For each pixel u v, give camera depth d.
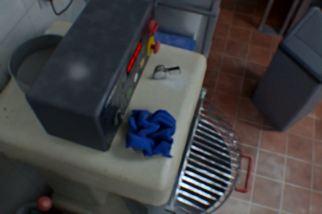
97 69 0.668
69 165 0.788
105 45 0.708
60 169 0.855
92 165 0.757
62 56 0.685
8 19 0.884
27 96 0.626
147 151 0.735
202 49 1.831
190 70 0.915
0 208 1.113
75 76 0.655
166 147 0.741
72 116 0.629
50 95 0.626
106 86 0.643
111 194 1.450
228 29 2.679
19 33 0.958
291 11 2.422
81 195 1.306
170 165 0.757
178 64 0.926
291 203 1.852
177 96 0.861
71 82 0.646
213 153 1.373
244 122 2.162
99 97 0.628
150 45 0.879
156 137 0.772
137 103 0.844
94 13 0.768
